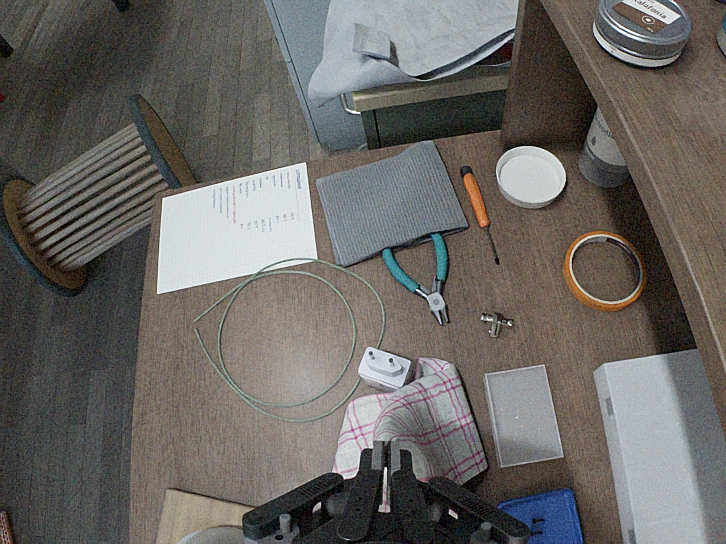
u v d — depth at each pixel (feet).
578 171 1.754
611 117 0.827
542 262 1.627
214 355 1.704
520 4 1.264
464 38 1.698
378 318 1.653
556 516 1.270
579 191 1.716
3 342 4.981
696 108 0.770
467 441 1.351
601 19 0.818
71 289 4.499
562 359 1.473
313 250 1.810
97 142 6.100
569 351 1.480
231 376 1.658
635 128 0.774
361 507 0.624
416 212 1.740
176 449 1.578
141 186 4.212
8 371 4.796
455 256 1.698
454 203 1.753
